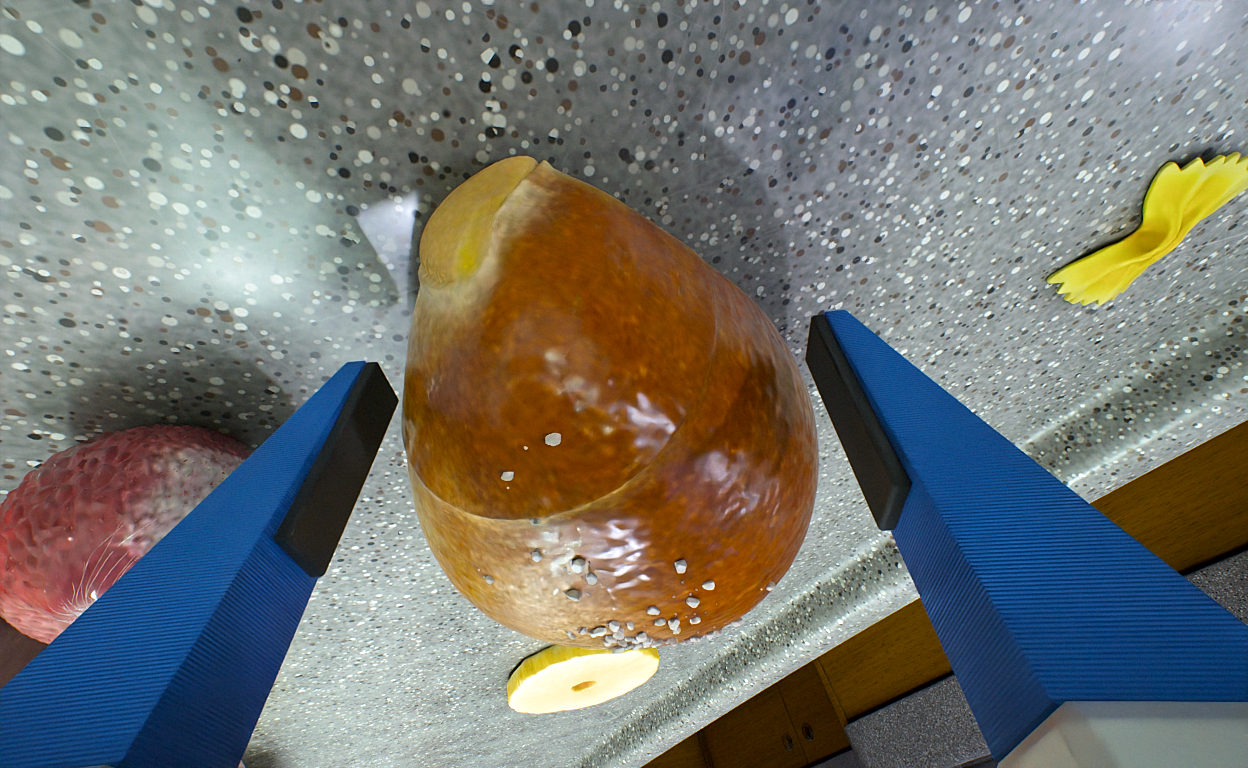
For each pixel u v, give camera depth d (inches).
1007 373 6.66
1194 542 29.87
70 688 2.10
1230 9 3.97
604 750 15.07
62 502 3.34
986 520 2.14
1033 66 3.89
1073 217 5.03
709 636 3.71
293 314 3.88
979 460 2.35
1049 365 6.74
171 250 3.40
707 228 4.16
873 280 5.00
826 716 57.15
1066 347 6.54
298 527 2.64
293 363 4.17
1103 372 7.14
